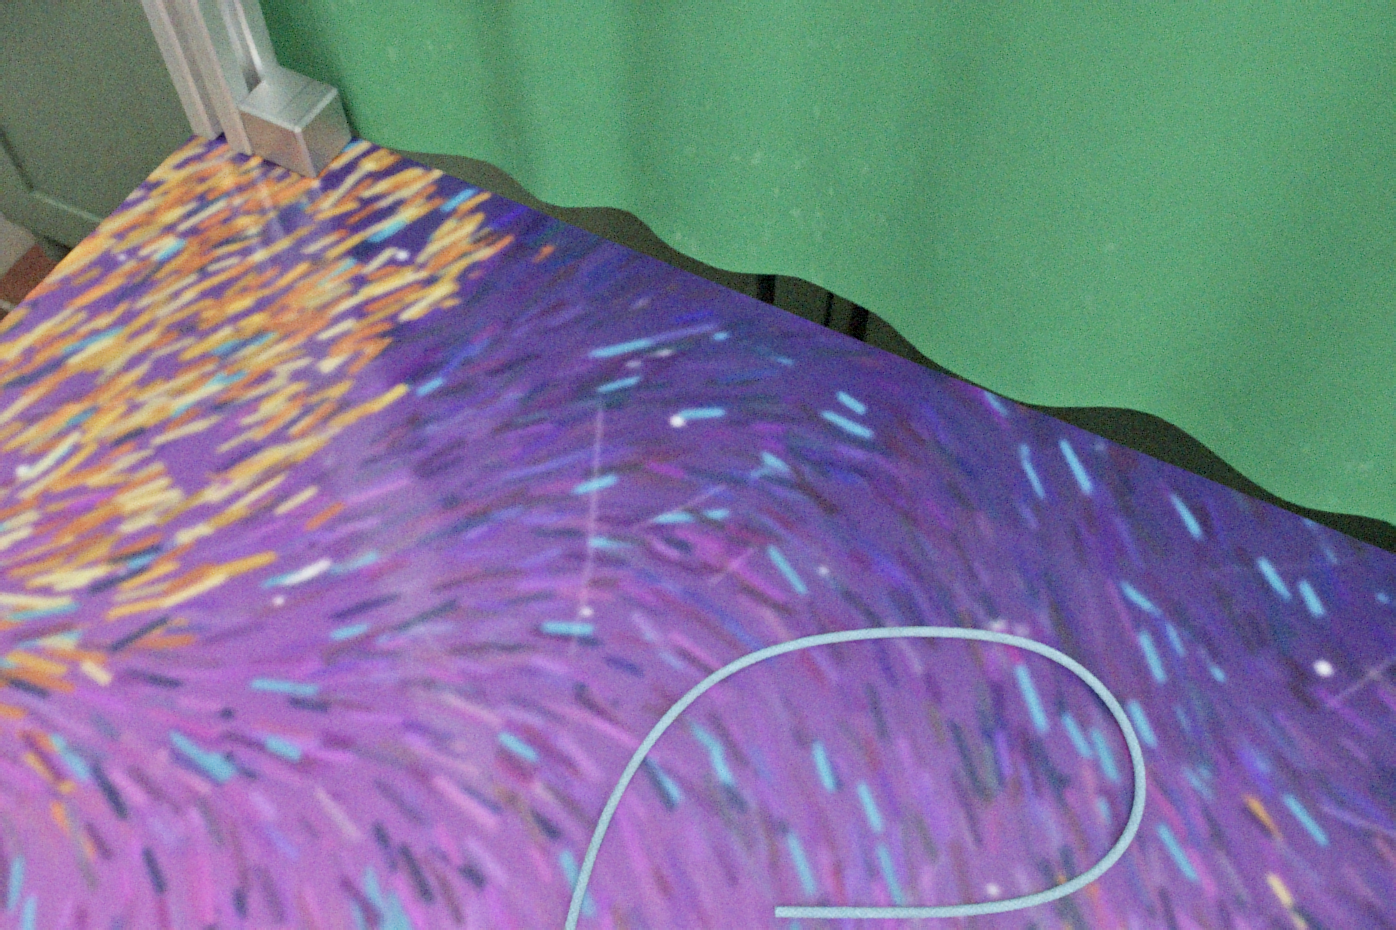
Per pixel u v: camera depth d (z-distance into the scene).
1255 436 0.437
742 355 0.481
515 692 0.410
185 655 0.417
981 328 0.451
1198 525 0.441
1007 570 0.433
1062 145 0.377
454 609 0.425
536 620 0.423
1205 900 0.375
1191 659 0.415
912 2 0.381
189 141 0.540
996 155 0.394
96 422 0.465
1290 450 0.430
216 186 0.526
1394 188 0.346
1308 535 0.439
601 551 0.437
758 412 0.467
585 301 0.495
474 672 0.414
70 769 0.397
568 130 0.488
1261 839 0.385
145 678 0.413
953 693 0.409
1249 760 0.398
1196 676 0.412
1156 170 0.373
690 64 0.430
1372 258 0.364
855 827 0.387
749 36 0.411
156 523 0.443
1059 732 0.403
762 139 0.445
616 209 0.938
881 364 0.478
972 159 0.401
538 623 0.423
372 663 0.415
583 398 0.470
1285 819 0.388
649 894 0.377
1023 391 0.465
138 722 0.405
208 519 0.444
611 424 0.464
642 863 0.381
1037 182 0.392
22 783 0.395
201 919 0.373
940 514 0.444
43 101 1.216
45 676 0.413
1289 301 0.395
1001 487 0.450
